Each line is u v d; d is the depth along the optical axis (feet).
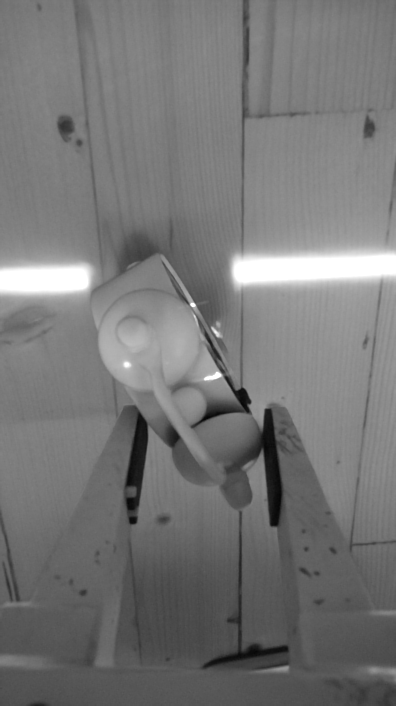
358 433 0.775
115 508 0.420
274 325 0.698
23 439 0.744
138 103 0.582
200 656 0.945
